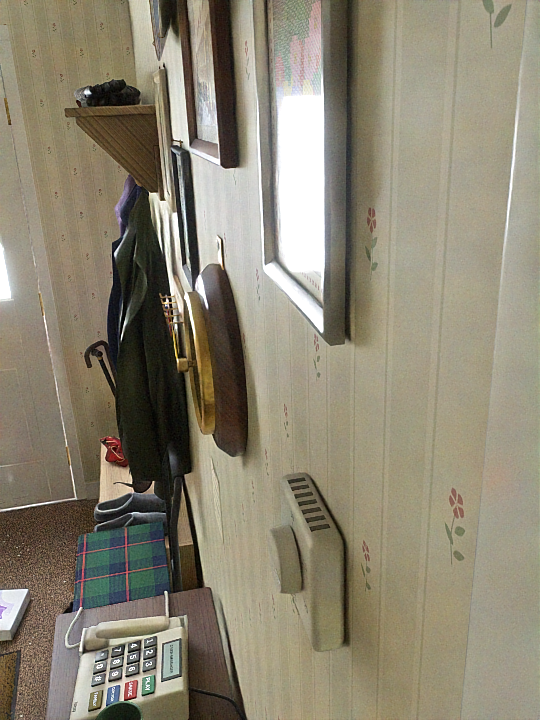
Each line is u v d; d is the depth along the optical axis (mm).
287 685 656
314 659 509
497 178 183
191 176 978
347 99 292
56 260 2740
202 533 1796
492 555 181
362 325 308
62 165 2616
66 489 3125
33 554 2782
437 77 210
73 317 2841
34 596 2541
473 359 208
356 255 305
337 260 311
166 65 1172
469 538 226
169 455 1624
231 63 555
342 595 392
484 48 182
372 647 354
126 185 2408
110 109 1455
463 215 204
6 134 2535
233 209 635
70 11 2436
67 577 2637
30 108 2519
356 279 309
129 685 1118
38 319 2812
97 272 2796
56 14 2430
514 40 168
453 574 242
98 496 3157
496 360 167
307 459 452
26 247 2698
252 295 588
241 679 1153
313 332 397
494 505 177
